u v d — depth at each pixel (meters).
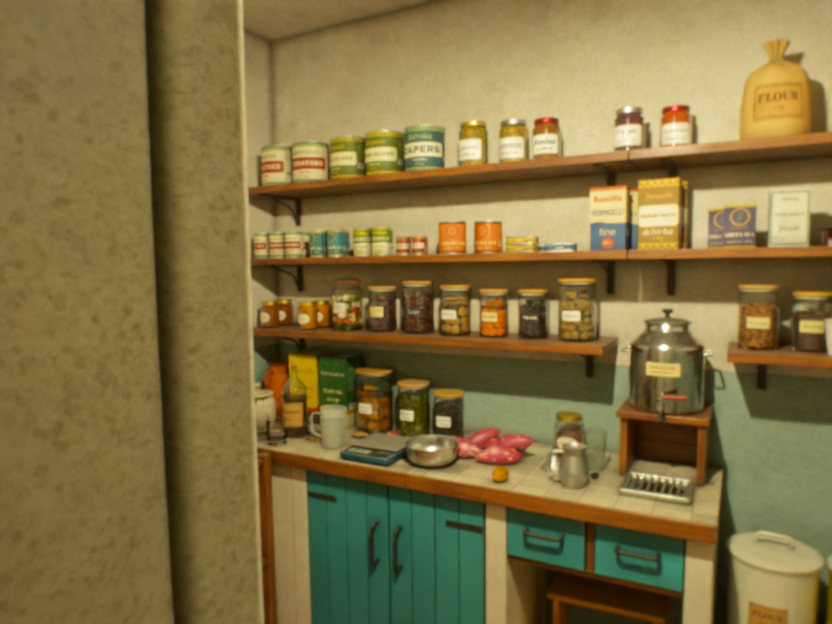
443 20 2.370
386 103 2.521
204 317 0.286
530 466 2.046
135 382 0.254
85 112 0.231
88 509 0.236
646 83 2.037
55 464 0.224
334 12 2.467
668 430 2.060
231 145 0.298
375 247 2.324
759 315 1.770
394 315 2.430
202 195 0.283
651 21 2.014
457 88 2.365
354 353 2.695
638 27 2.035
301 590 2.312
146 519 0.260
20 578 0.213
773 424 1.934
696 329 2.024
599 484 1.867
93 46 0.232
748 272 1.937
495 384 2.385
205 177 0.284
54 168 0.221
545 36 2.186
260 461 2.202
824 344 1.715
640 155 1.803
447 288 2.234
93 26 0.232
